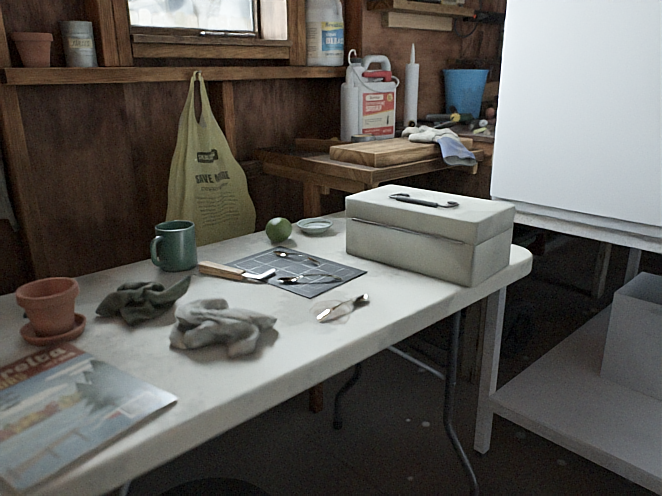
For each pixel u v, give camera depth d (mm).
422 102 2305
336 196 2217
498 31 2574
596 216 1220
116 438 628
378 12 2007
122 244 1634
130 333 880
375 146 1539
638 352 1561
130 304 948
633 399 1552
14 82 1225
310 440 1734
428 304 982
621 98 1122
